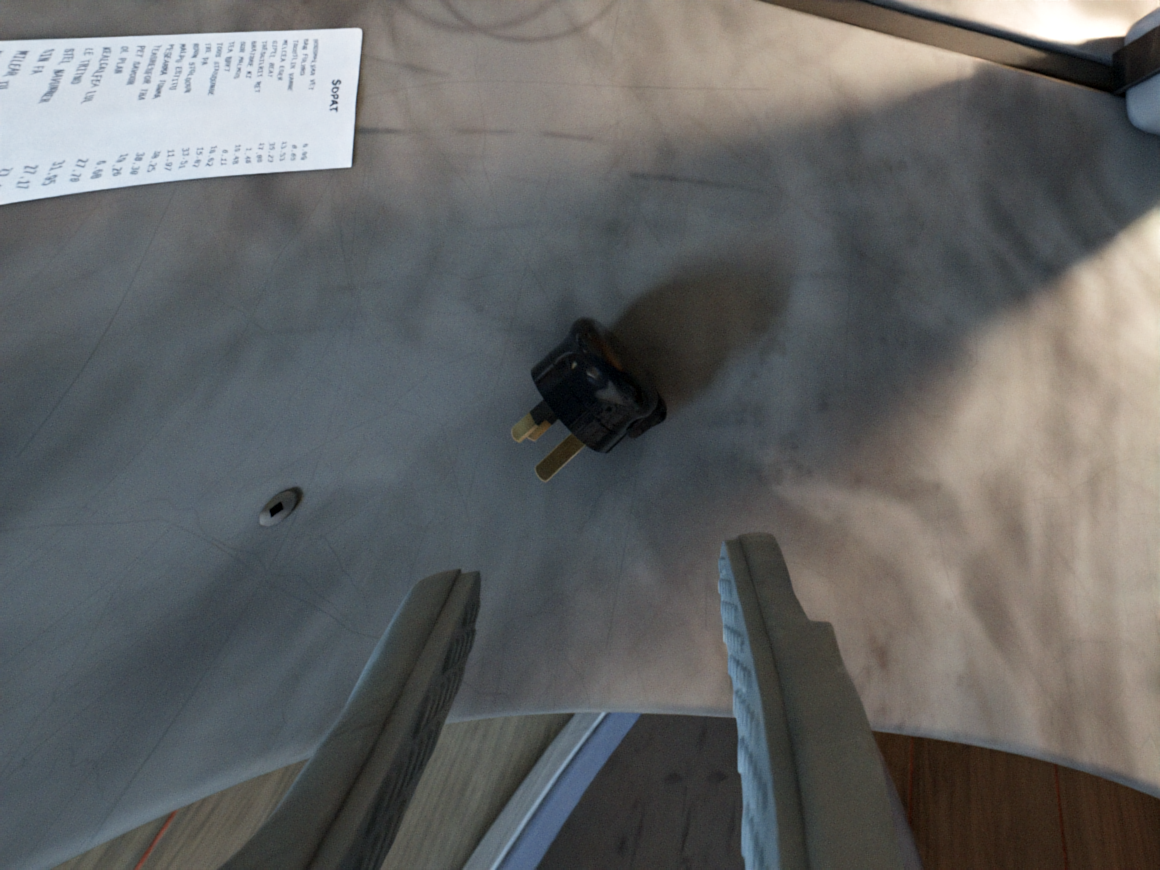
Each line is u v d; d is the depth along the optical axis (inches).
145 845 28.43
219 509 9.25
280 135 10.98
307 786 4.05
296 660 8.98
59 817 8.64
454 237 11.13
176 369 9.63
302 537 9.28
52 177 10.16
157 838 28.49
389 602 9.23
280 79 11.30
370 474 9.63
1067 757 10.48
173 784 8.71
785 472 11.00
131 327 9.72
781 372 11.57
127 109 10.60
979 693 10.43
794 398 11.46
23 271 9.81
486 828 29.34
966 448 11.80
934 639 10.54
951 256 13.06
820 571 10.55
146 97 10.72
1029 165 14.22
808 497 10.93
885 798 3.58
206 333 9.82
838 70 13.97
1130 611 11.38
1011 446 11.99
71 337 9.62
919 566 10.90
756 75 13.49
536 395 10.56
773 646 4.42
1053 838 33.51
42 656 8.85
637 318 11.35
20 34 10.81
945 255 13.04
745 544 5.64
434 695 4.49
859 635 10.32
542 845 25.02
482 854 26.60
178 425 9.45
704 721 26.59
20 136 10.29
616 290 11.43
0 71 10.56
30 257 9.86
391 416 9.95
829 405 11.55
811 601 10.35
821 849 3.41
